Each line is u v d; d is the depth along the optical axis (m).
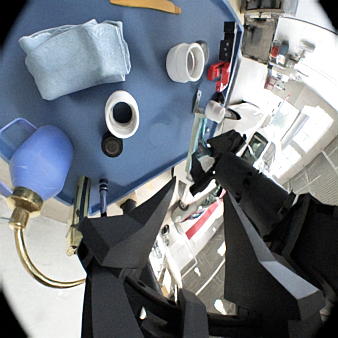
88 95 0.077
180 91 0.169
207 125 0.324
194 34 0.096
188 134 0.286
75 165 0.111
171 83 0.146
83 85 0.055
